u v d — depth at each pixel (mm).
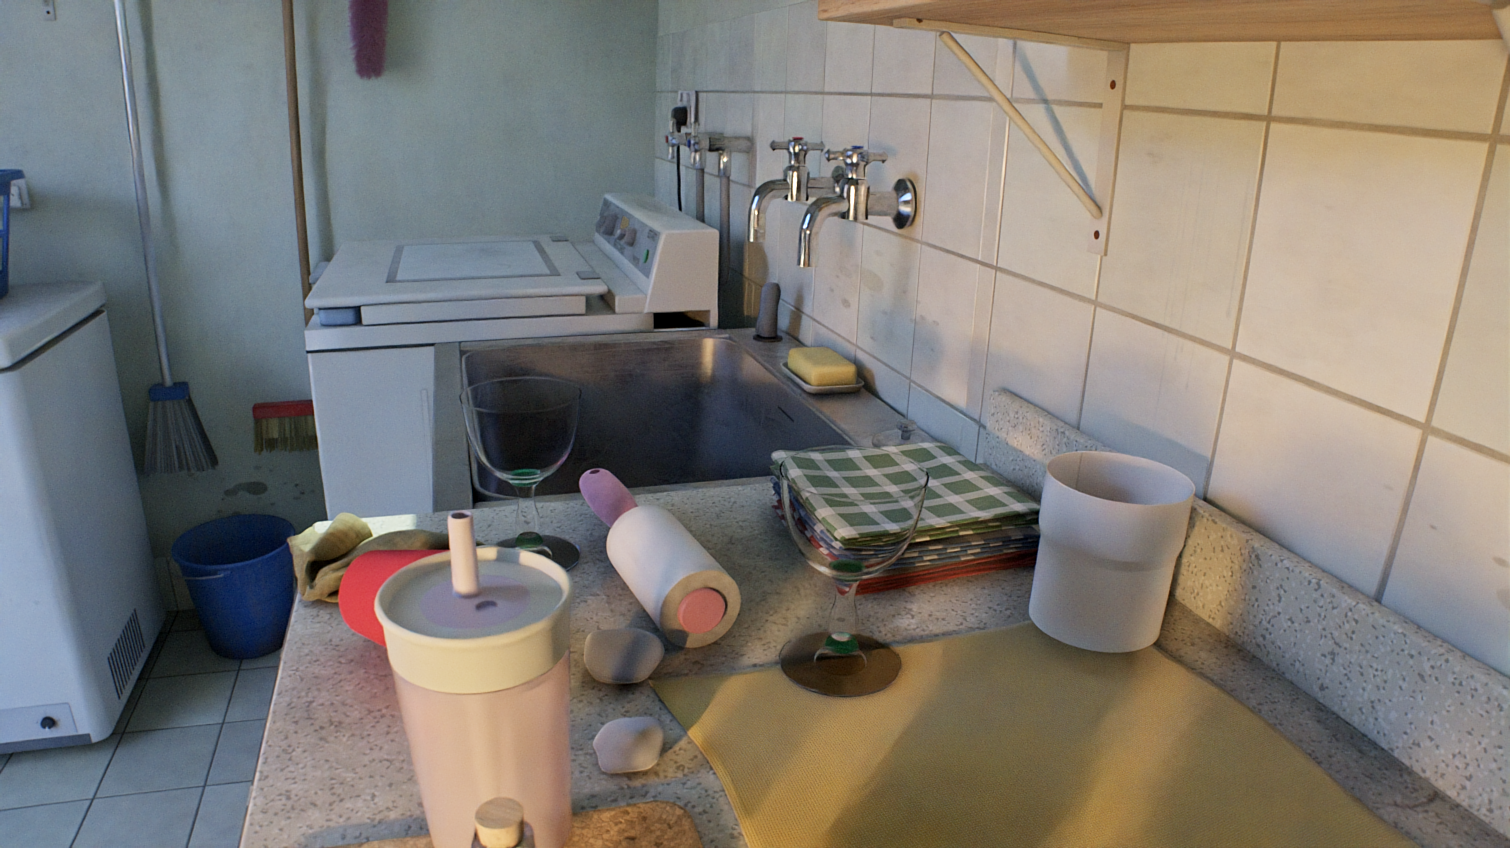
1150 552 548
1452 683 438
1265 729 497
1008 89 828
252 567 1950
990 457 867
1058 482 567
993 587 653
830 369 1125
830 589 643
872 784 455
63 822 1503
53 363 1567
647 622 593
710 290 1448
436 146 2065
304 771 437
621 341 1338
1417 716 458
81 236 1869
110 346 1859
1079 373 770
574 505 755
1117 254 711
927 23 616
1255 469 594
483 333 1358
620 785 447
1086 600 567
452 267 1499
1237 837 418
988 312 897
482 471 1300
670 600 549
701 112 1812
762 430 1251
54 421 1557
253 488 2172
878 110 1083
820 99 1244
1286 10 402
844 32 1153
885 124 1069
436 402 1047
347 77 1953
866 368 1175
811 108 1277
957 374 962
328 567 591
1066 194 765
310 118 1955
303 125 1955
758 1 1459
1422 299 467
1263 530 590
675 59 1982
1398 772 461
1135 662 563
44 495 1500
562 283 1403
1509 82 410
